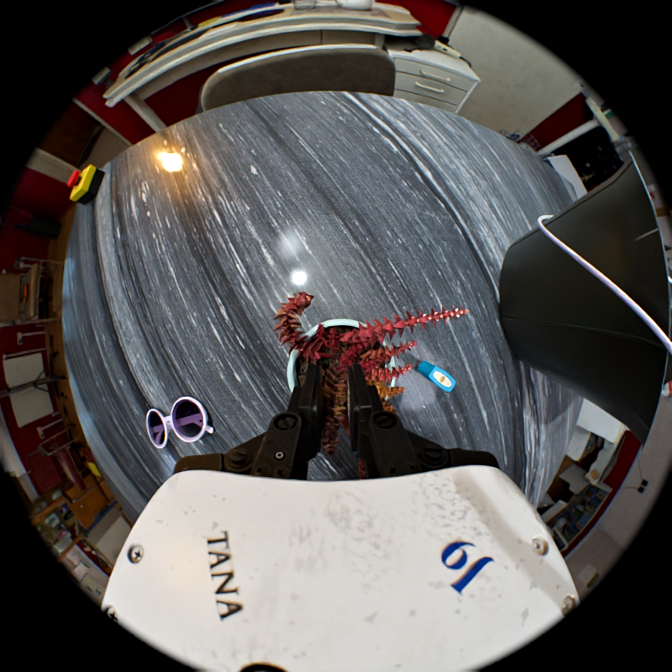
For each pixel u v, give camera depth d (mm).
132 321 222
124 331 222
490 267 238
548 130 497
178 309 225
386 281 234
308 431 74
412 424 256
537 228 168
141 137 603
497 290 242
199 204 210
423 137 210
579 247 92
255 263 225
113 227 198
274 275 228
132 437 242
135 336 225
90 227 189
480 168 219
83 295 206
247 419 245
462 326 245
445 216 228
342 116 202
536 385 265
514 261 205
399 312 239
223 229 217
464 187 223
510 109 496
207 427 237
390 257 231
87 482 869
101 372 226
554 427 285
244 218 217
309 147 208
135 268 213
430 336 244
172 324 227
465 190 223
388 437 64
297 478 69
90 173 132
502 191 224
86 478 880
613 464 664
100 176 163
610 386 74
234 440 248
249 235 221
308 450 76
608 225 53
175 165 196
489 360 253
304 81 202
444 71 287
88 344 218
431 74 315
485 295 242
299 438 66
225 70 123
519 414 269
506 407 264
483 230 231
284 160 210
